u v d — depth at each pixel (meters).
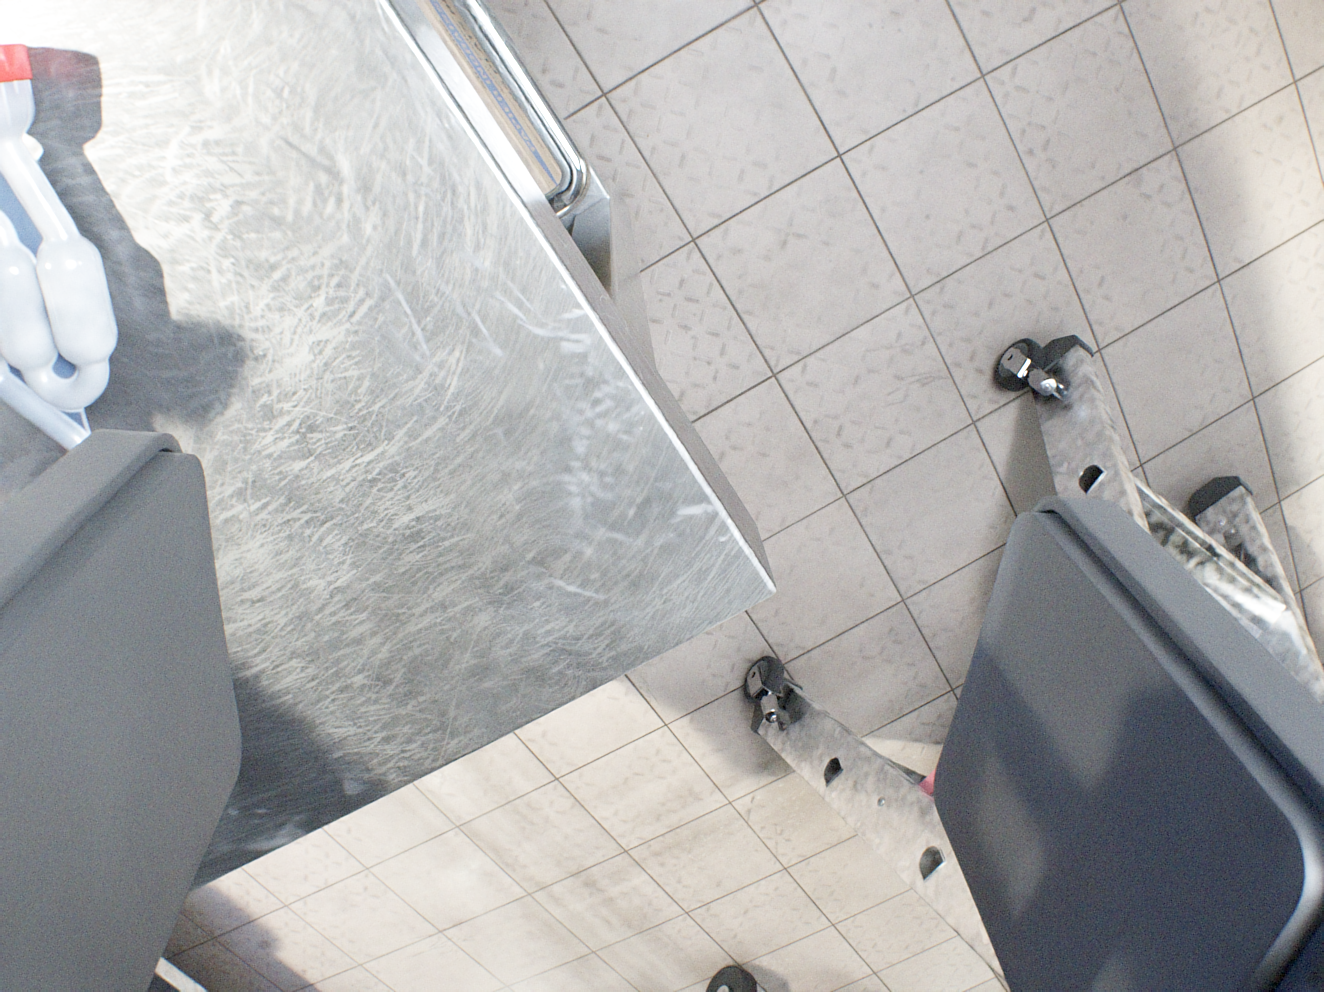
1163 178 1.163
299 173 0.257
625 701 1.462
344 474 0.300
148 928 0.054
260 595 0.317
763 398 1.261
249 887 1.599
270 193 0.259
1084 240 1.195
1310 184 1.177
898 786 1.065
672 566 0.324
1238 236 1.205
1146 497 1.037
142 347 0.275
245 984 1.727
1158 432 1.331
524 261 0.275
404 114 0.253
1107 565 0.060
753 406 1.265
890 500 1.344
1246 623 1.136
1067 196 1.167
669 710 1.476
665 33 1.049
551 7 1.026
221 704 0.068
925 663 1.478
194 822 0.063
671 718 1.484
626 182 1.124
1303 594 1.496
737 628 1.418
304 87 0.247
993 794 0.069
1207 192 1.175
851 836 1.639
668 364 1.230
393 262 0.271
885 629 1.442
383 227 0.267
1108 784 0.053
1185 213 1.186
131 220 0.257
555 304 0.281
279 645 0.326
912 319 1.228
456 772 1.503
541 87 0.351
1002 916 0.065
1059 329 1.249
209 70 0.242
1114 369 1.281
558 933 1.698
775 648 1.440
